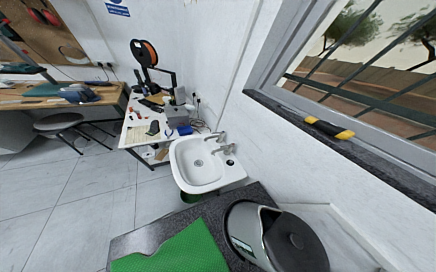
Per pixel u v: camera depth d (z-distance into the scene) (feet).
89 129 5.266
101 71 3.831
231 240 0.997
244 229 0.831
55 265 2.268
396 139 0.669
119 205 3.159
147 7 2.986
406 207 0.578
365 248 0.732
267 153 1.379
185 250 0.952
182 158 2.409
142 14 3.060
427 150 0.600
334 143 0.778
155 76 4.535
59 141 4.457
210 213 1.214
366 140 0.774
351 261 0.857
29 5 2.422
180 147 2.440
